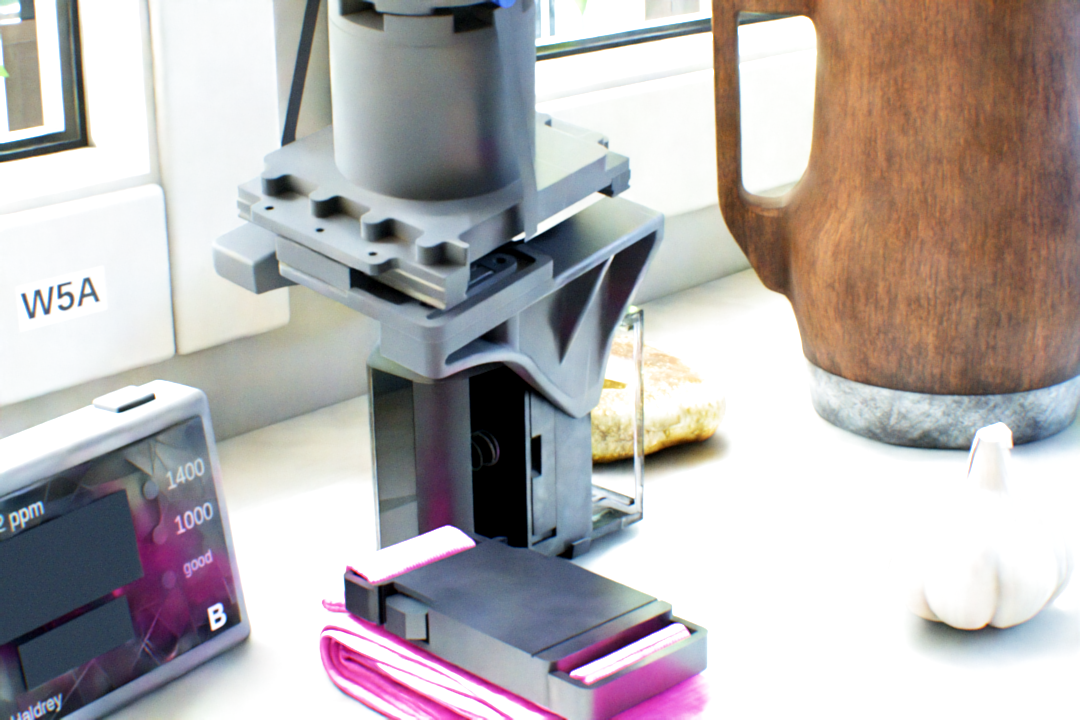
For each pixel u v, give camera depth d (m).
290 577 0.596
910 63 0.655
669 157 0.858
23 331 0.627
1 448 0.492
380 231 0.497
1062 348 0.676
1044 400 0.684
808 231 0.697
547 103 0.797
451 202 0.504
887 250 0.667
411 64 0.485
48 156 0.655
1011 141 0.652
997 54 0.646
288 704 0.513
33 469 0.485
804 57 0.921
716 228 0.929
